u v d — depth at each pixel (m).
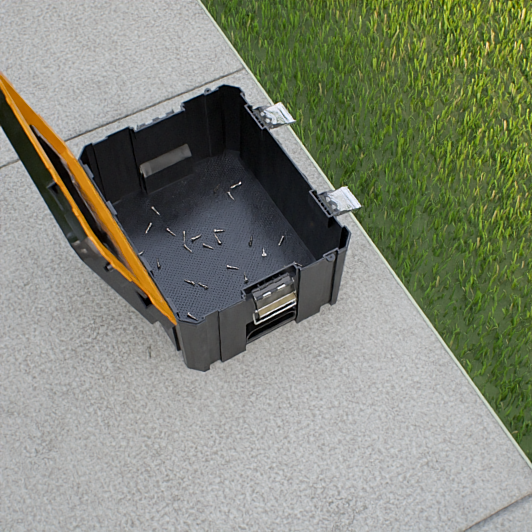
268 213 2.070
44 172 1.472
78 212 1.441
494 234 2.038
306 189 1.893
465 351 1.907
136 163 2.032
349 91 2.221
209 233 2.046
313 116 2.207
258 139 2.005
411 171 2.113
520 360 1.897
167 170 2.070
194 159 2.127
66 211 1.456
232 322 1.792
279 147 1.923
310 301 1.900
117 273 1.476
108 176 2.015
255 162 2.079
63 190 1.471
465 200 2.078
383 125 2.194
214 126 2.072
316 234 1.947
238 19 2.362
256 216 2.066
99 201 1.816
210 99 2.004
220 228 2.052
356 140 2.141
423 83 2.244
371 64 2.287
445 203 2.074
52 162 1.758
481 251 2.009
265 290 1.772
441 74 2.270
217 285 1.982
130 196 2.095
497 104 2.214
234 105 2.041
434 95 2.242
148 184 2.072
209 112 2.031
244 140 2.081
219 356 1.891
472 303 1.953
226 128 2.104
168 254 2.021
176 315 1.731
